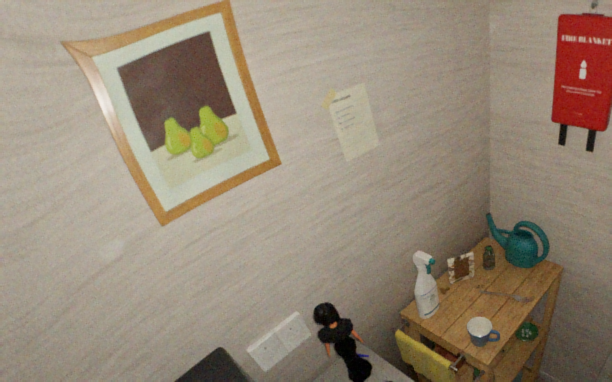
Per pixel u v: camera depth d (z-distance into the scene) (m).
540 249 1.306
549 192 1.123
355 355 0.852
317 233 0.734
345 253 0.827
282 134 0.574
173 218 0.464
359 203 0.797
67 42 0.248
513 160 1.135
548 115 0.956
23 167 0.266
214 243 0.553
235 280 0.615
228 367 0.564
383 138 0.771
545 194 1.138
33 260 0.303
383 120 0.747
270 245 0.650
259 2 0.425
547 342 1.635
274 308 0.717
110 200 0.382
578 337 1.469
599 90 0.784
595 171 0.972
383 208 0.870
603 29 0.678
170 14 0.327
